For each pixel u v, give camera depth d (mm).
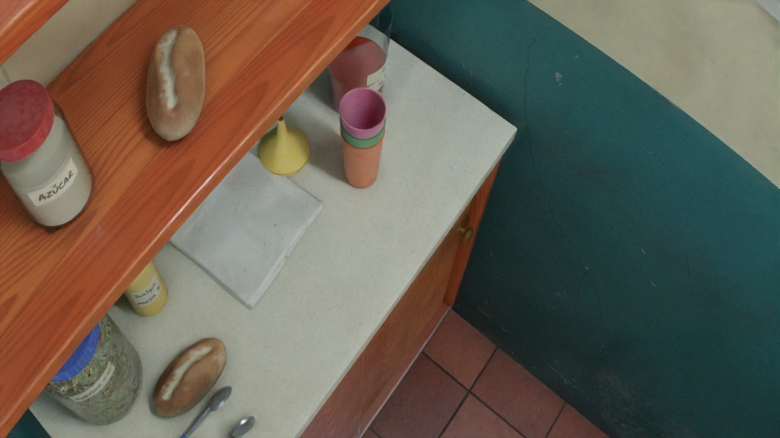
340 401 1202
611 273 1309
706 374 1291
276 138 1106
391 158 1150
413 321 1578
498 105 1217
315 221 1093
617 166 1102
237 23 773
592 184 1177
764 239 955
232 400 960
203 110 717
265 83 735
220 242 1065
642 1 853
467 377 1869
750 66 788
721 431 1382
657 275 1209
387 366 1604
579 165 1169
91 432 925
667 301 1236
